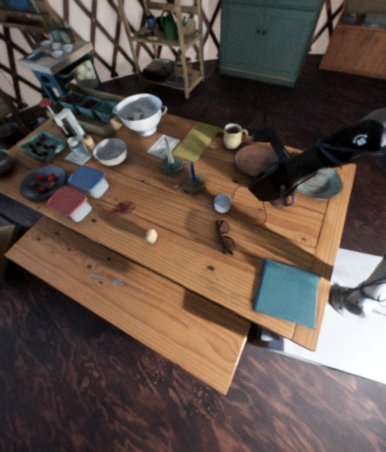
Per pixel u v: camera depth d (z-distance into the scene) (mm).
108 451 1050
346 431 1041
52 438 1085
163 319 925
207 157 988
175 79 2516
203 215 830
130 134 1101
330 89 2484
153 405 1130
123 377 1198
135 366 1221
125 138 1087
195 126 1100
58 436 1088
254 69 2538
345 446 1016
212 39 2790
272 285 679
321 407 1090
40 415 1134
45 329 1345
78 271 1056
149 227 816
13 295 1464
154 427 1086
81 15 2285
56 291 1463
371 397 1100
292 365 1185
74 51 1566
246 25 2241
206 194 881
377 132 360
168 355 857
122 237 800
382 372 658
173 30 2121
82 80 1631
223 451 1029
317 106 2337
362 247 1505
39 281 1505
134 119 1106
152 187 915
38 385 1200
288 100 2420
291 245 749
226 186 897
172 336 891
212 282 699
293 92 2493
